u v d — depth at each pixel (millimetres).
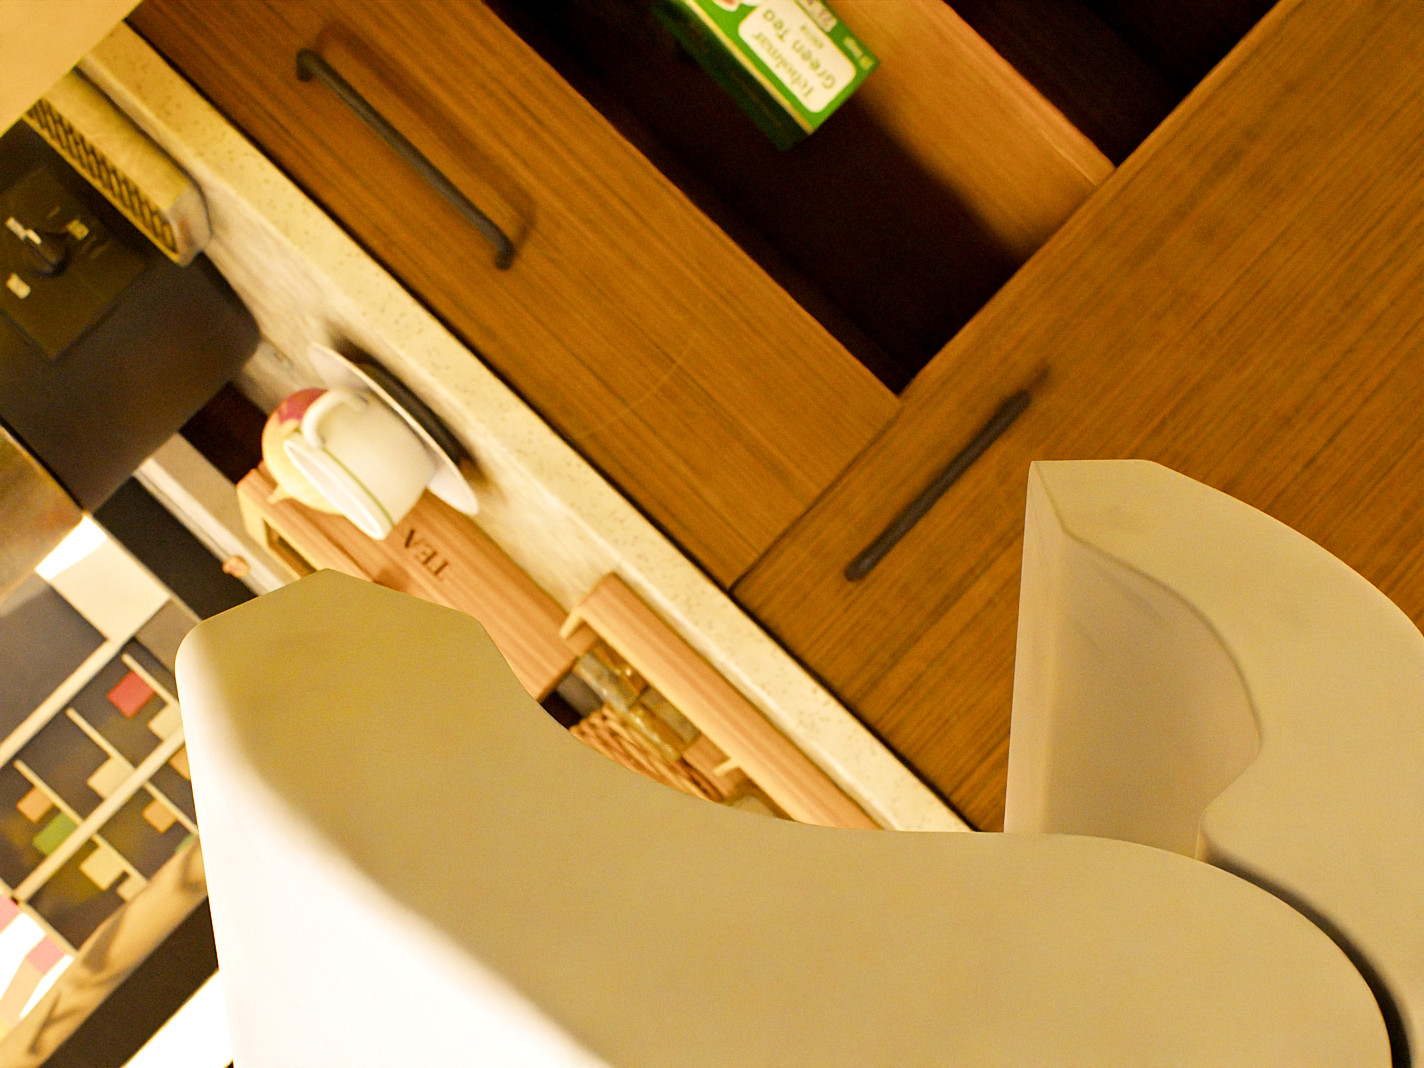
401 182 1518
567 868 186
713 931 180
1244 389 1565
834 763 1503
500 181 1524
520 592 1756
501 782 196
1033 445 1546
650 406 1522
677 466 1520
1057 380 1552
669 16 1720
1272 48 1588
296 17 1520
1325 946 177
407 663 218
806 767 1533
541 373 1516
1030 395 1516
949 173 1756
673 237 1533
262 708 214
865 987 175
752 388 1530
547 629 1756
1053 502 244
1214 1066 167
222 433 2074
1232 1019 171
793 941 179
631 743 1737
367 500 1566
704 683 1531
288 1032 210
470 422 1502
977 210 1770
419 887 185
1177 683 222
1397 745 197
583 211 1528
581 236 1527
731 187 2092
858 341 2130
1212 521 237
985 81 1609
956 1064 168
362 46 1523
